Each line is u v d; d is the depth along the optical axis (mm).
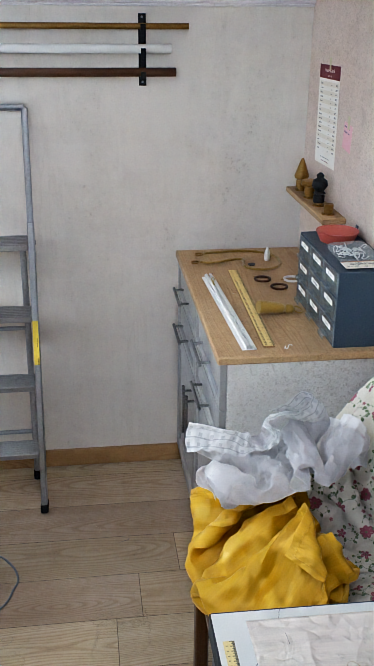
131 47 2540
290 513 1693
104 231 2793
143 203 2772
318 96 2588
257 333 2109
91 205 2753
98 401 3040
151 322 2944
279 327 2157
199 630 2045
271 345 2034
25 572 2549
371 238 2160
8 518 2806
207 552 1797
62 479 3029
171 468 3103
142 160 2716
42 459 2776
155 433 3123
